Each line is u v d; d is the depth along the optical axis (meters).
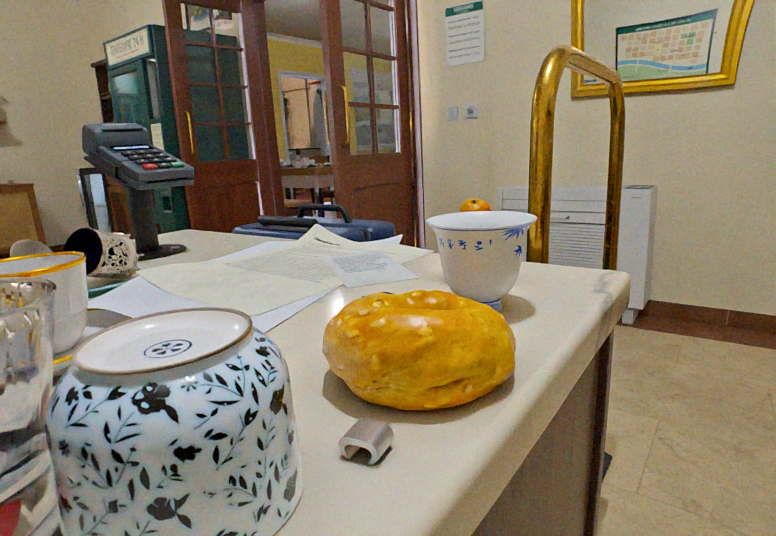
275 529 0.166
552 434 0.358
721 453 1.327
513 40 2.502
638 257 2.196
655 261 2.342
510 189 2.483
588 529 0.523
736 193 2.076
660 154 2.223
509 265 0.355
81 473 0.139
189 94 3.228
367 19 2.558
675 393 1.657
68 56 5.013
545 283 0.448
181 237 0.826
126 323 0.188
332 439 0.222
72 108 5.085
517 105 2.569
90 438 0.137
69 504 0.146
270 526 0.164
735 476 1.240
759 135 1.987
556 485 0.386
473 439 0.217
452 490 0.188
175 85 3.140
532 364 0.287
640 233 2.168
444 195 2.953
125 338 0.183
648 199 2.117
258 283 0.497
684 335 2.137
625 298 0.456
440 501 0.182
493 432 0.223
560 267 0.501
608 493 1.205
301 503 0.182
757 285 2.106
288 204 4.275
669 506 1.146
